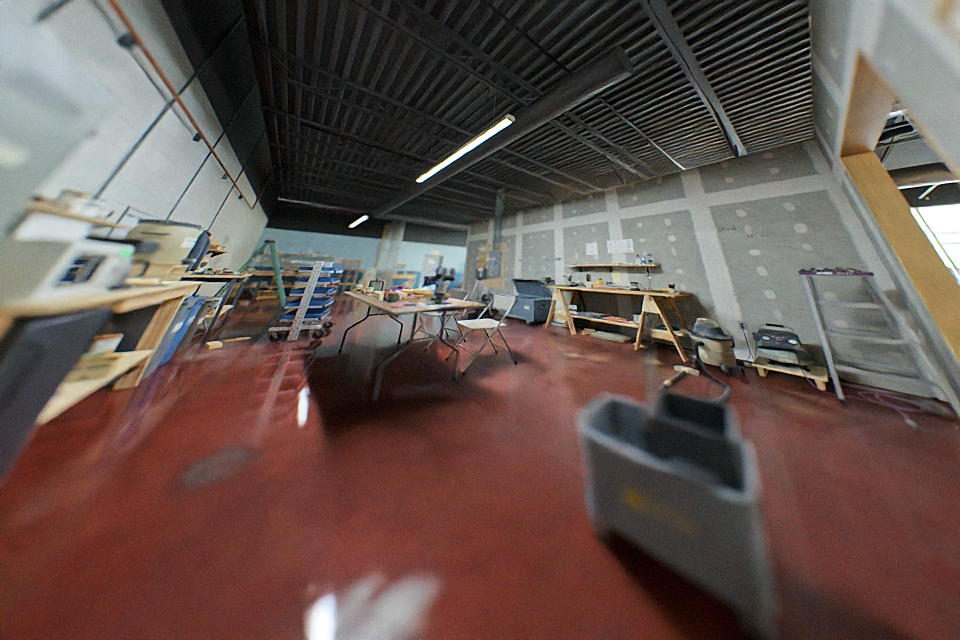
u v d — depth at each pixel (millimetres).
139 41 1390
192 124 2198
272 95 3562
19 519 807
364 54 2860
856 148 1932
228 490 933
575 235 4790
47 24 1055
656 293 2871
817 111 2183
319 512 859
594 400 1077
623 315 3698
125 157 1717
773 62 2778
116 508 852
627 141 4537
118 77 1447
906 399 1826
